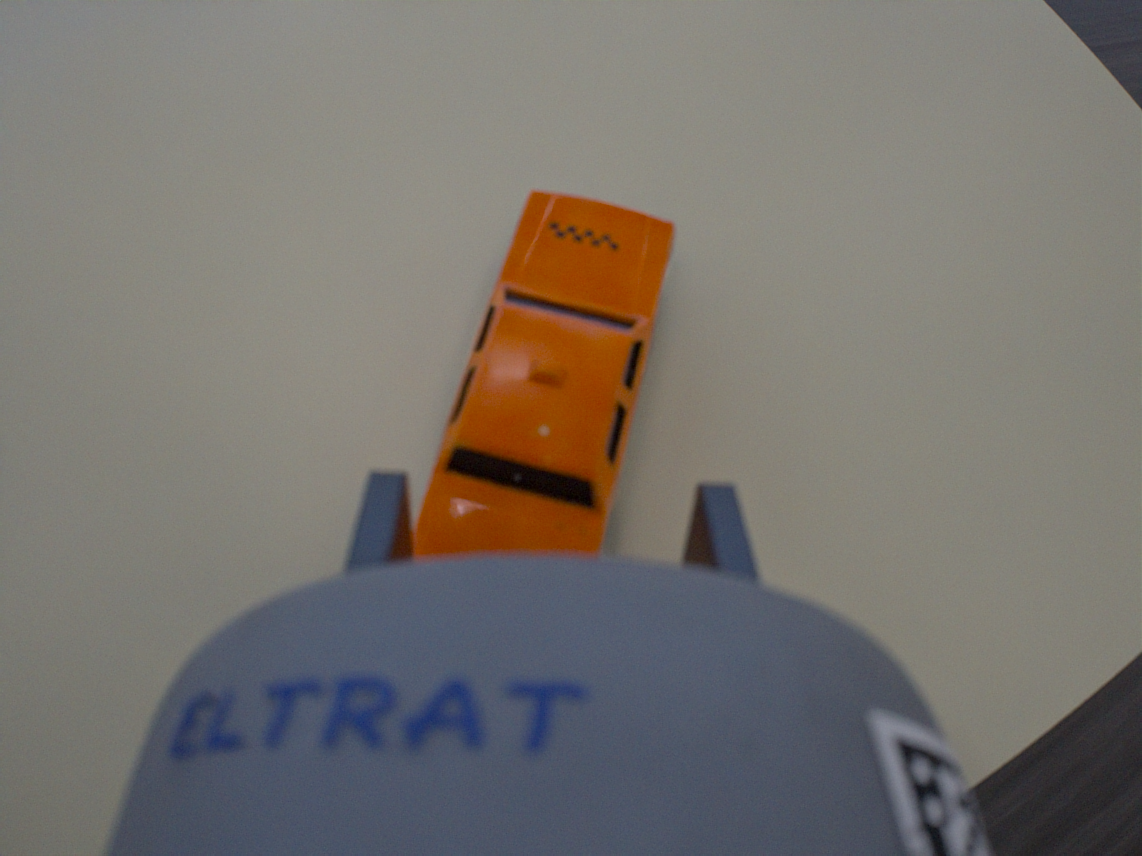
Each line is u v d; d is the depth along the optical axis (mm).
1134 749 117
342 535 126
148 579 120
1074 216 168
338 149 158
